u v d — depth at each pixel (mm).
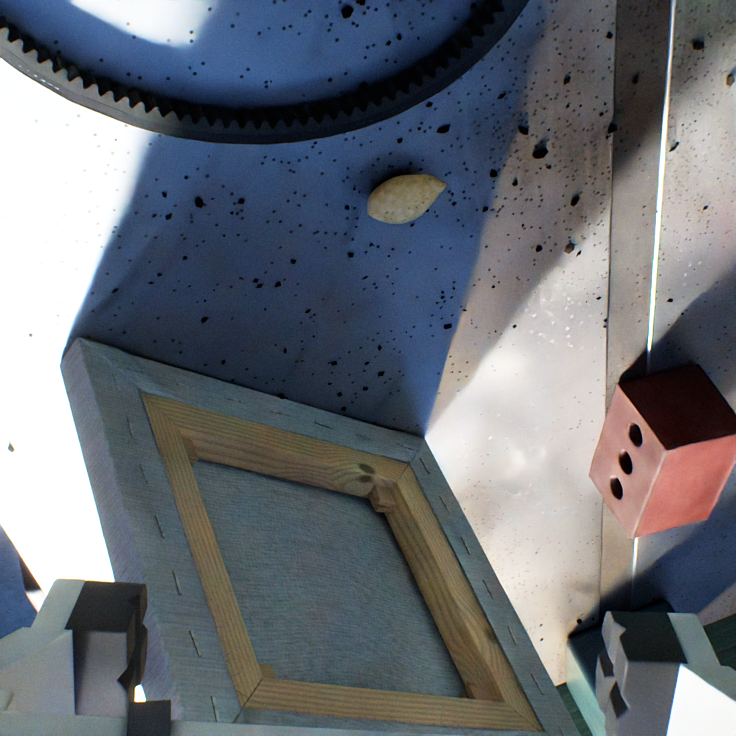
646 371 645
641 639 190
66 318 481
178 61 419
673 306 612
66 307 477
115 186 446
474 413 616
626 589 811
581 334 602
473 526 689
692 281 603
